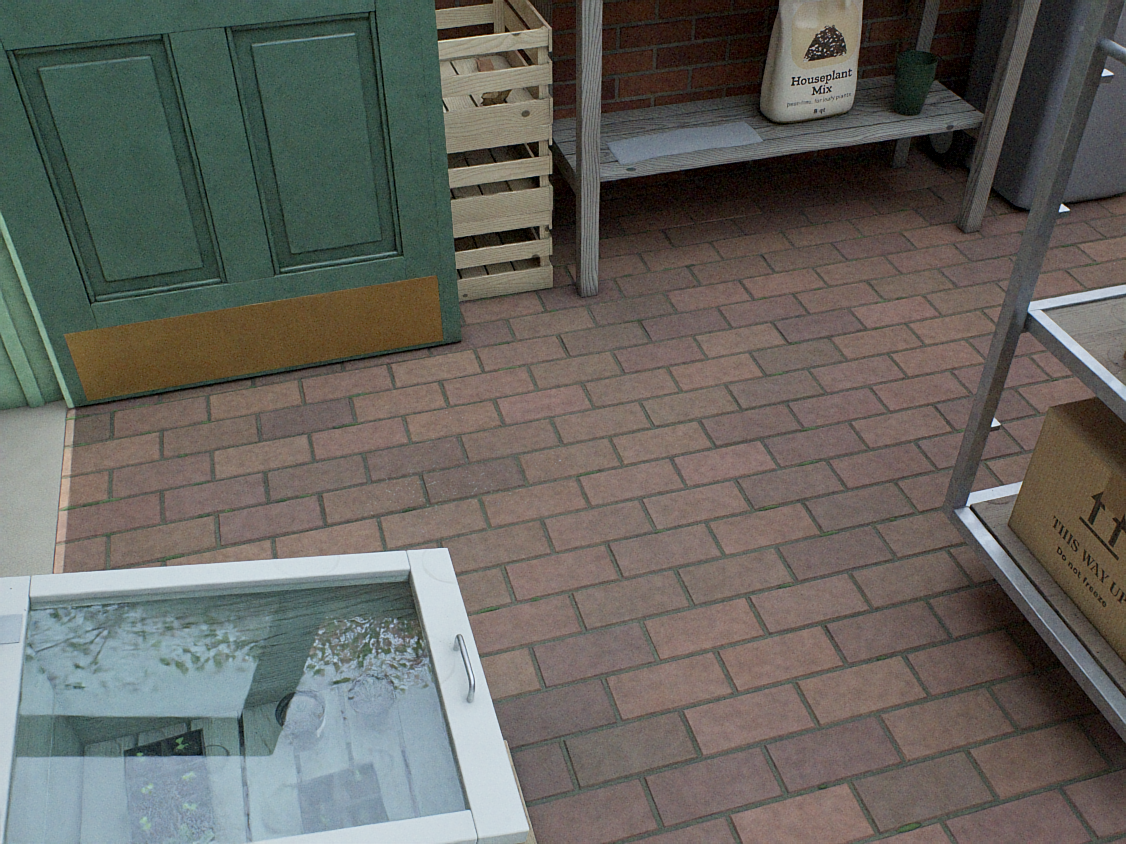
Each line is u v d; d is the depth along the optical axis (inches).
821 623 78.02
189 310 94.06
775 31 108.22
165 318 93.85
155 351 95.54
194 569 62.10
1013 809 66.71
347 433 94.32
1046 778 68.31
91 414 96.76
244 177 88.10
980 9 119.86
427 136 90.24
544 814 66.77
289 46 83.09
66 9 76.99
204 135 85.13
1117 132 116.87
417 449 92.60
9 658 55.22
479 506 87.36
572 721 71.84
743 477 89.73
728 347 103.32
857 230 119.74
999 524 74.89
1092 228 119.55
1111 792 67.50
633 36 115.91
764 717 71.92
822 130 111.40
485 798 53.78
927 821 66.29
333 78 85.51
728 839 65.38
